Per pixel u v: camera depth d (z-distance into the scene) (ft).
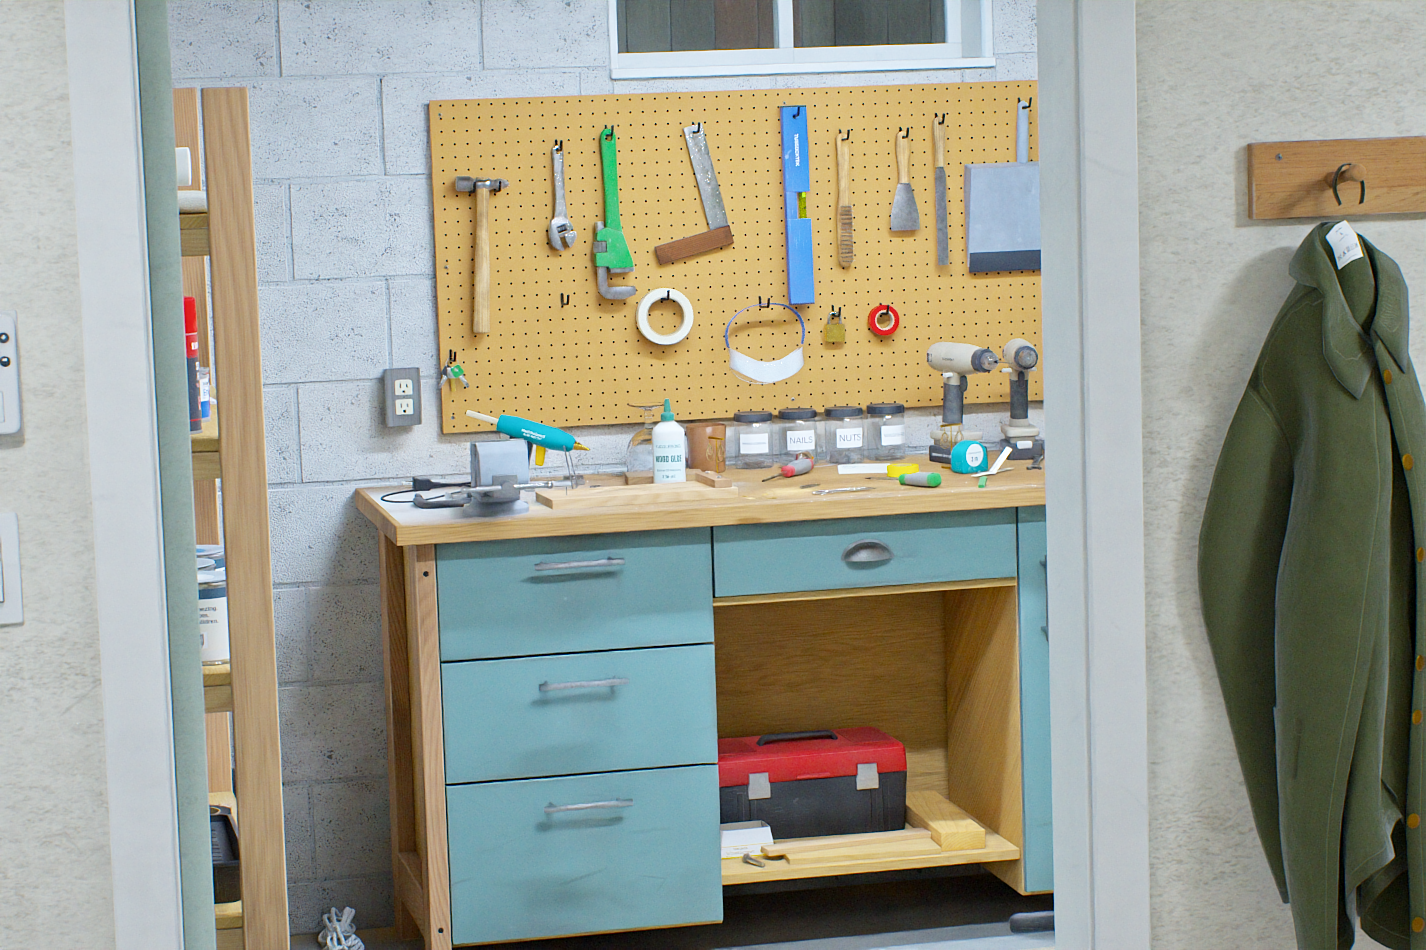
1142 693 12.184
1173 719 12.262
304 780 21.949
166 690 11.397
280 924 15.920
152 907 11.432
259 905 15.886
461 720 20.269
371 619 21.917
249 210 15.513
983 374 22.622
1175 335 12.098
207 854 11.928
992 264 22.473
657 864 20.656
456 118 21.605
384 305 21.704
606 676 20.448
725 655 22.429
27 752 11.312
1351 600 11.959
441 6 21.576
